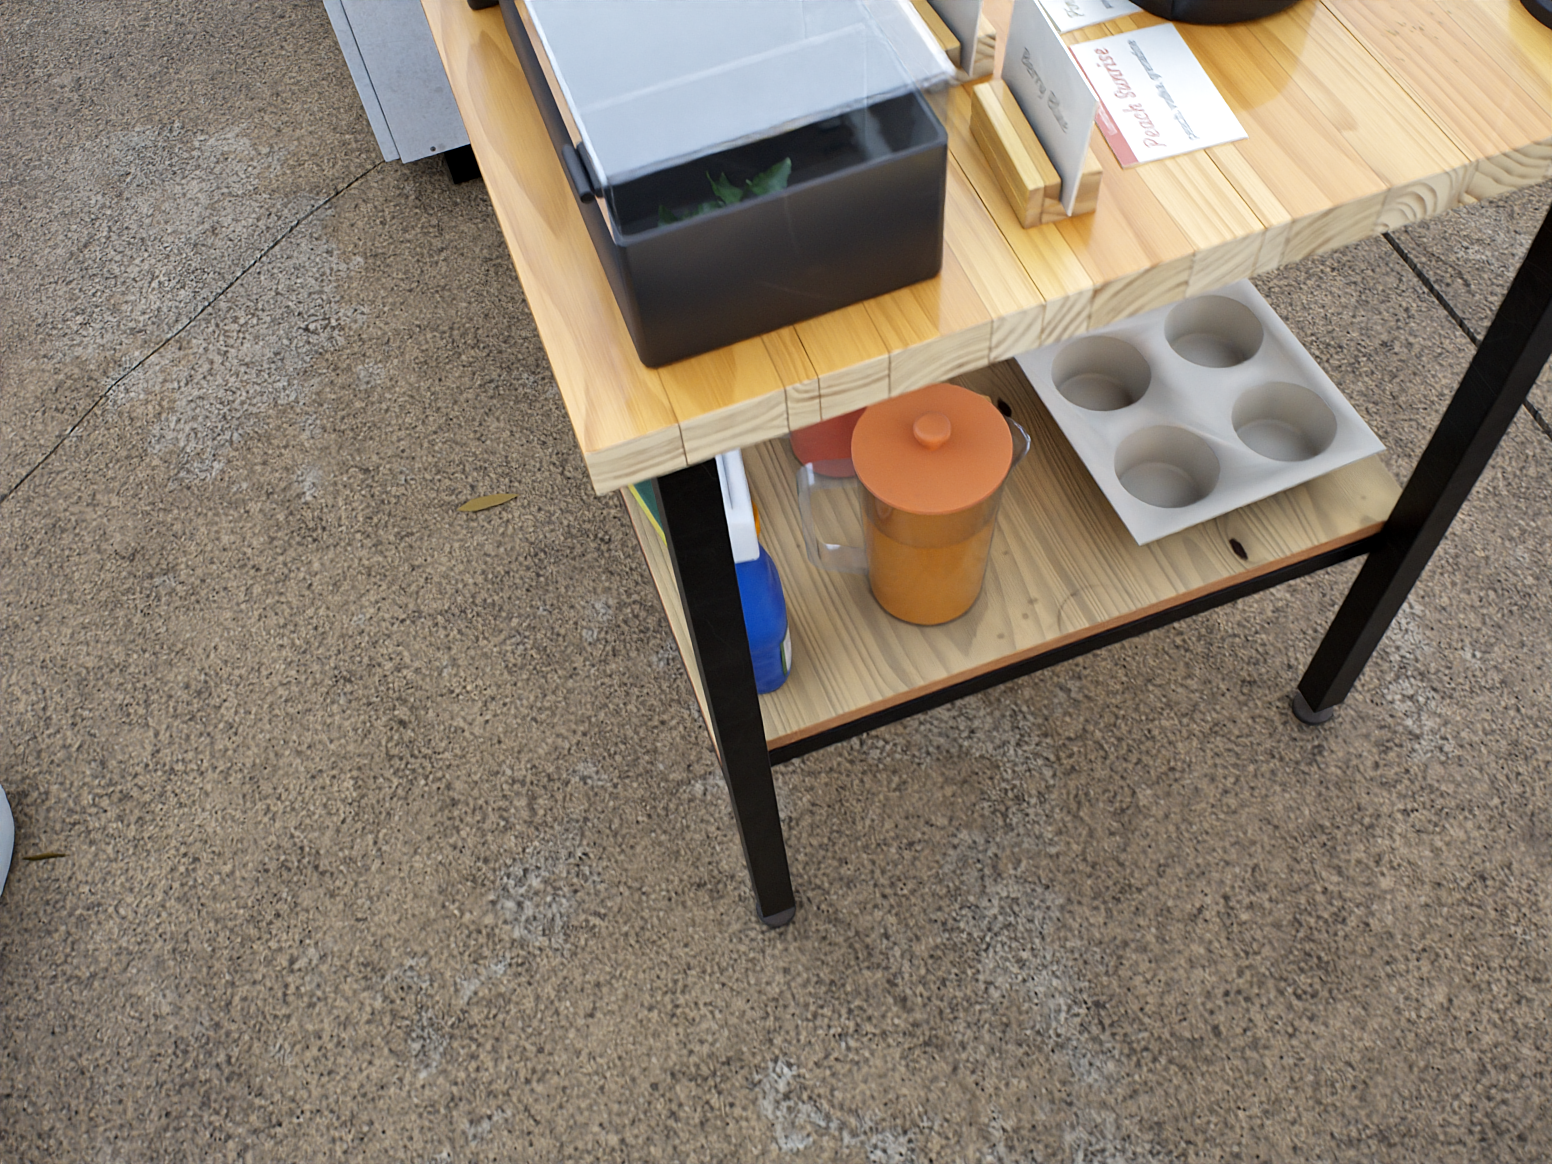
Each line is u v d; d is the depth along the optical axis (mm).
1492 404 886
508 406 1569
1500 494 1406
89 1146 1170
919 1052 1163
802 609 1051
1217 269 616
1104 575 1047
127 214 1787
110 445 1583
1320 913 1198
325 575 1465
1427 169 615
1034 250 608
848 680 1016
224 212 1774
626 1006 1201
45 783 1359
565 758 1330
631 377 587
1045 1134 1122
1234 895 1212
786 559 1076
